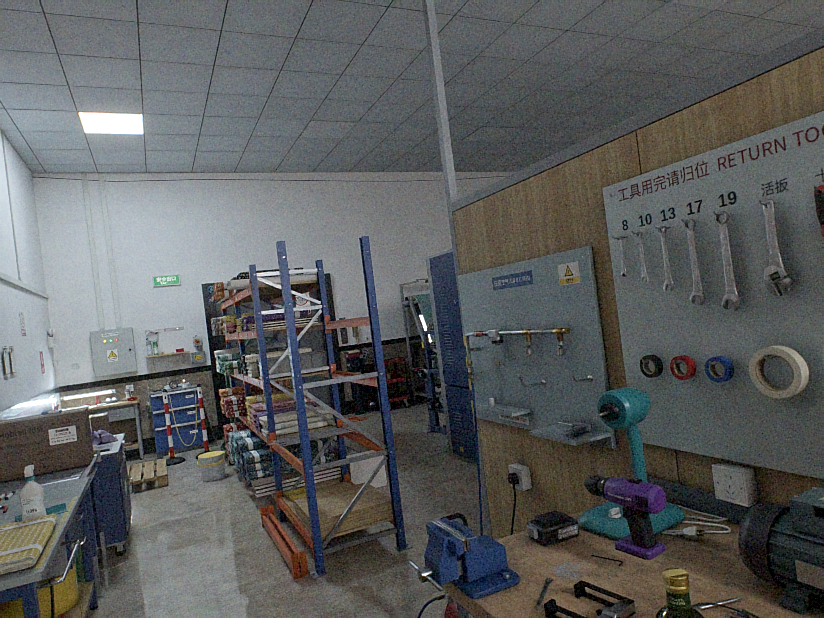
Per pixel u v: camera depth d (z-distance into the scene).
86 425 3.663
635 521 1.158
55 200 7.282
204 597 3.168
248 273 4.673
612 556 1.282
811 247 1.146
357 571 3.260
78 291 7.335
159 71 4.915
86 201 7.393
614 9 4.805
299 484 4.460
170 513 4.801
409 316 9.320
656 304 1.513
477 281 2.326
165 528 4.429
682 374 1.417
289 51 4.850
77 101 5.306
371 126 6.992
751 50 6.063
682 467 1.520
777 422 1.249
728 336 1.333
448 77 5.799
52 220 7.256
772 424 1.260
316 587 3.123
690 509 1.477
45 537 2.141
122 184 7.622
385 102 6.263
